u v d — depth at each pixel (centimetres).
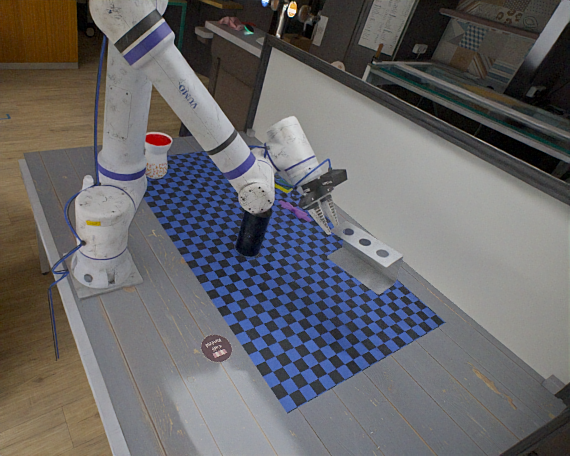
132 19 83.0
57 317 205.6
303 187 116.5
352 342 126.2
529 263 125.6
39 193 160.0
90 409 171.3
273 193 105.7
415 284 154.8
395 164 160.8
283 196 190.1
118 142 116.3
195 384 105.9
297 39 334.0
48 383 177.1
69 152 189.0
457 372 123.8
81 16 595.9
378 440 101.9
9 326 196.5
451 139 135.8
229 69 294.6
